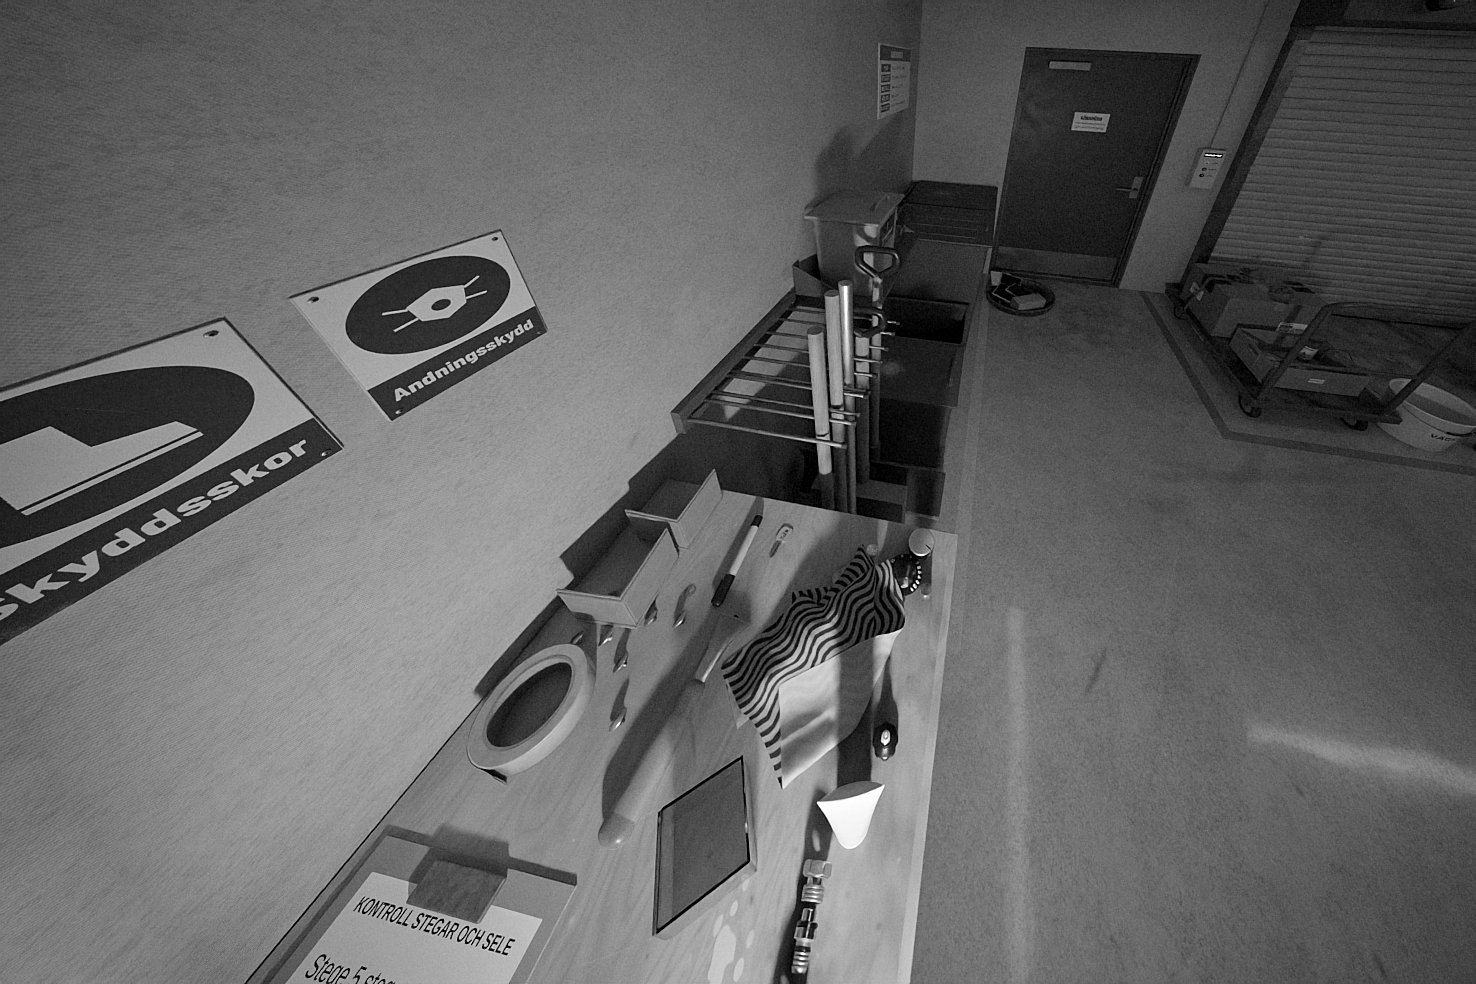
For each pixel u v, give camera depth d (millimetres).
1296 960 744
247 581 337
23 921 270
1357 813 897
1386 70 2145
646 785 466
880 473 1438
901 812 469
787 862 436
